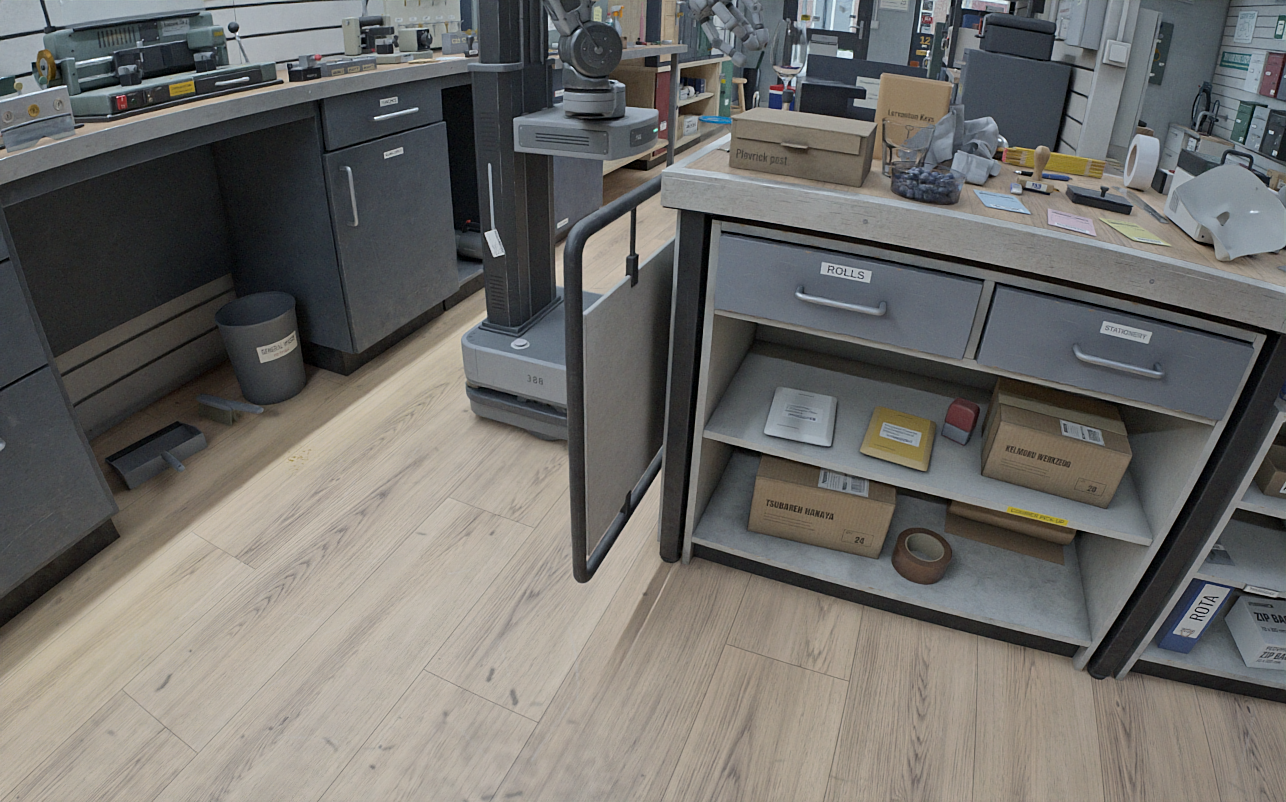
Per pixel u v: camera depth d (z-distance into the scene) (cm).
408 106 188.7
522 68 147.0
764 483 129.4
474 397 176.2
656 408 132.4
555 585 133.5
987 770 96.2
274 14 192.7
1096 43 196.1
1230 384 78.4
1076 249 79.4
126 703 99.2
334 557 136.5
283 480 157.8
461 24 265.7
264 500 150.8
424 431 178.8
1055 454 102.8
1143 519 99.7
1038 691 109.0
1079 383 88.5
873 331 98.6
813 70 129.8
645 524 150.2
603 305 95.8
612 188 405.2
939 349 95.5
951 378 139.7
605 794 95.1
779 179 96.4
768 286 102.3
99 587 121.5
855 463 114.1
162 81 124.7
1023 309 87.6
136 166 159.4
